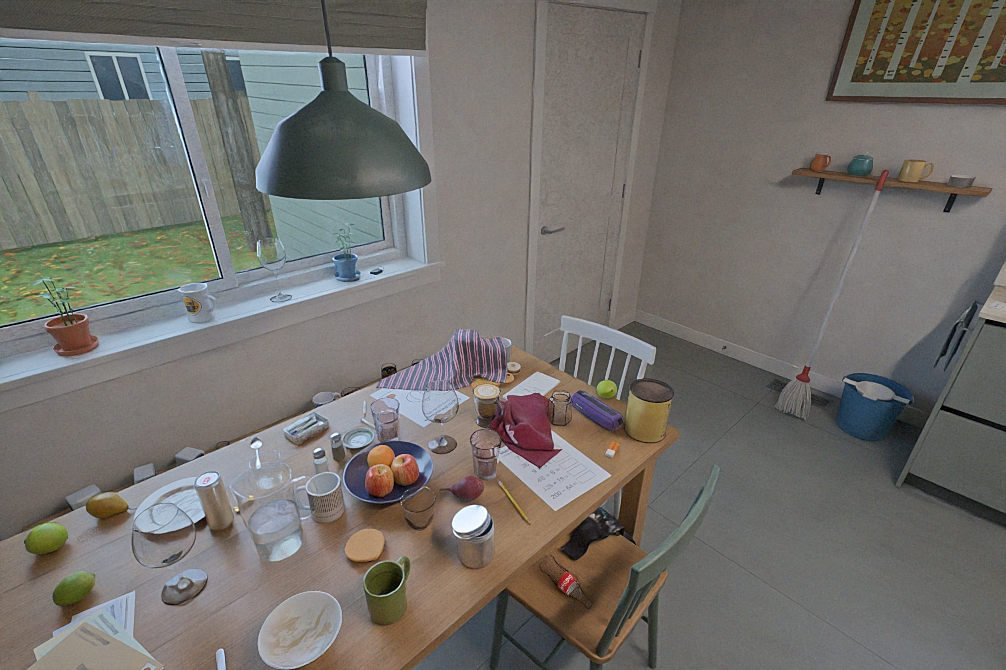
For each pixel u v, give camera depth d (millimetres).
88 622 1041
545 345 3314
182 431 1891
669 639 1775
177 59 1631
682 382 3231
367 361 2361
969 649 1771
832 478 2483
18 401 1524
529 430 1515
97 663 969
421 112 2094
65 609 1075
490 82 2299
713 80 3057
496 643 1611
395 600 1013
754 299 3285
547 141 2678
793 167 2892
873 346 2885
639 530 1787
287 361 2082
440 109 2169
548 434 1575
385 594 1092
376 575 1066
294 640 1000
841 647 1764
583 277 3357
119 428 1744
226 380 1936
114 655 981
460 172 2356
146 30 1410
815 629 1817
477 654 1723
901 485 2449
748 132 3005
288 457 1484
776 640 1780
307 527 1259
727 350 3520
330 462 1465
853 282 2856
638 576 1032
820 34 2624
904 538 2174
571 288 3306
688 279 3579
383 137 923
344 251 2291
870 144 2614
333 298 2111
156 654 992
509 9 2238
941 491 2367
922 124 2452
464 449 1518
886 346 2840
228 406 1977
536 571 1487
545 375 1876
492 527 1136
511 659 1710
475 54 2196
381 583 1084
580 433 1589
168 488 1352
